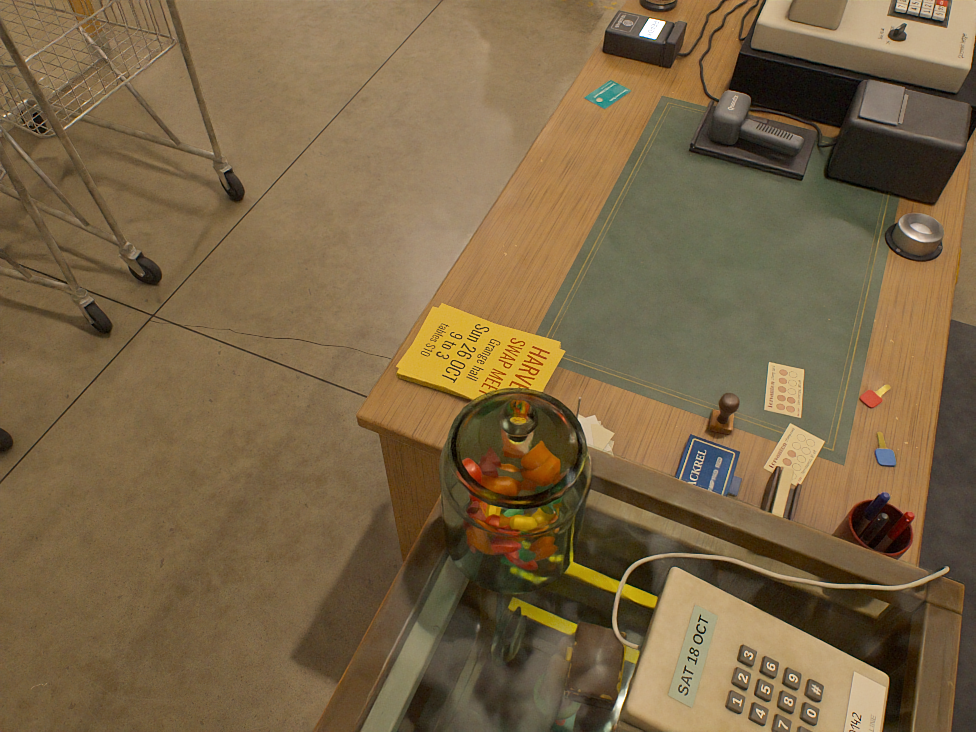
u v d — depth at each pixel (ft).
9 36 5.730
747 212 4.659
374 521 6.221
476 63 9.959
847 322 4.156
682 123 5.164
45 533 6.166
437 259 7.922
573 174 4.866
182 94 9.581
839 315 4.184
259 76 9.801
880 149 4.561
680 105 5.279
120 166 8.785
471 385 3.869
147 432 6.716
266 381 7.031
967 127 4.481
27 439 6.677
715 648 2.325
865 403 3.839
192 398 6.923
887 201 4.713
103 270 7.841
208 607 5.814
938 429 6.701
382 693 2.466
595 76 5.481
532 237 4.539
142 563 6.018
